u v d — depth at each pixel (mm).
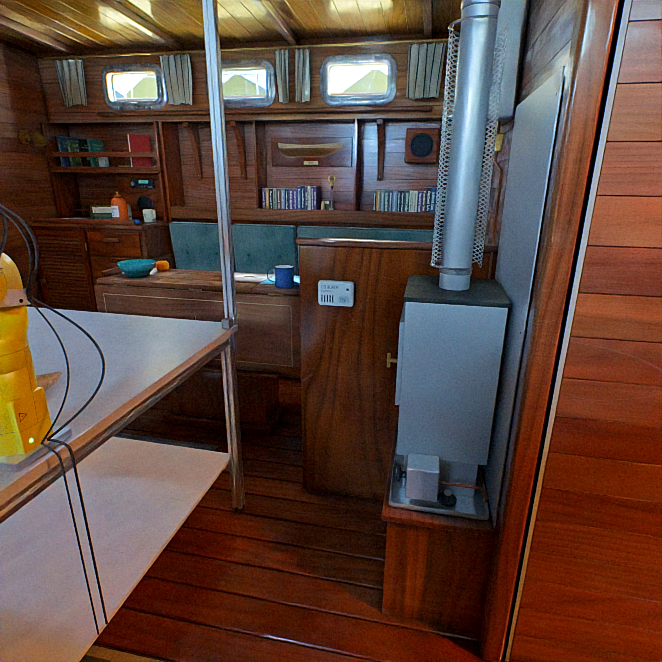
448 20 2395
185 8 2317
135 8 2329
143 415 2332
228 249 1361
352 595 1334
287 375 1969
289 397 2542
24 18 2489
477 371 1096
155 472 1515
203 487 1444
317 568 1425
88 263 3095
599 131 758
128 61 2980
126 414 963
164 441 2096
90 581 1103
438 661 1153
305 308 1547
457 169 1057
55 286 3216
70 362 1143
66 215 3419
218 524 1602
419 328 1092
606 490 955
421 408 1157
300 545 1515
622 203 784
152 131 3260
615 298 834
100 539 1232
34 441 754
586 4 701
